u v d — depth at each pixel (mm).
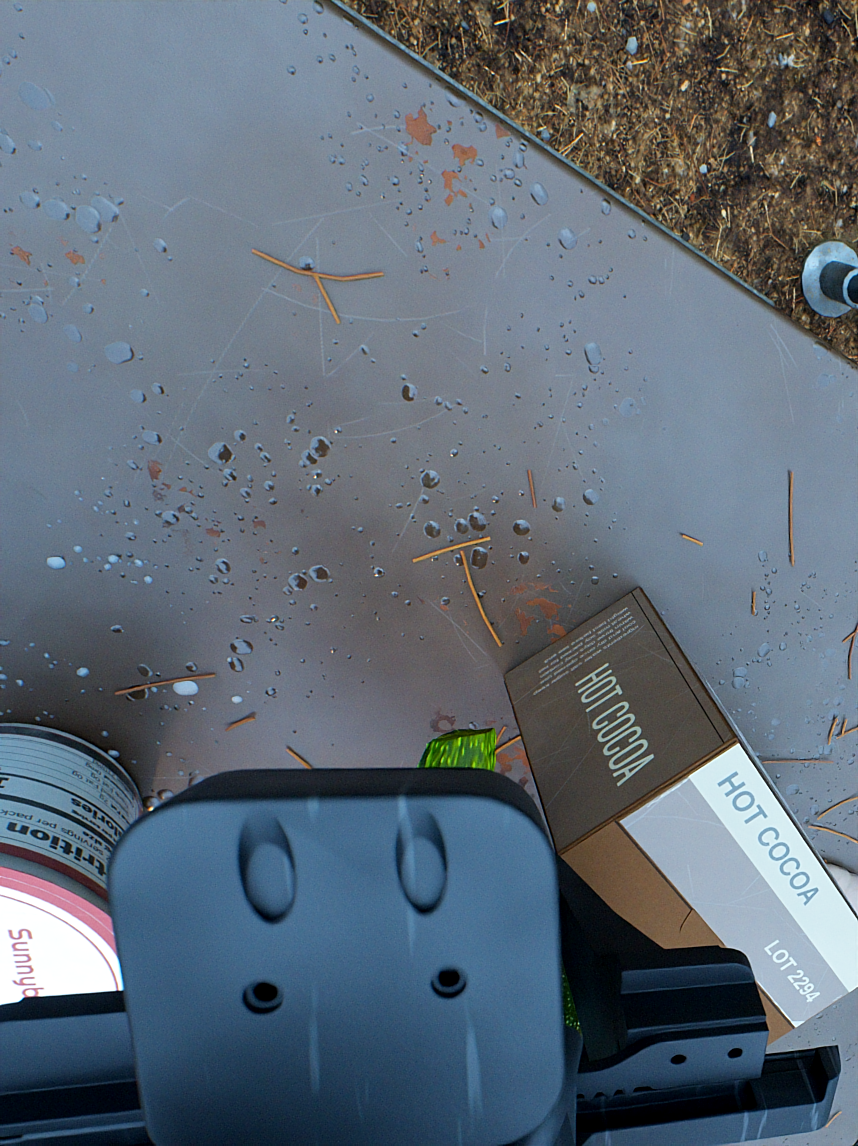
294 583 344
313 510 334
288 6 264
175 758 362
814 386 373
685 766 299
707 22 1060
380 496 339
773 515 396
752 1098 217
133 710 348
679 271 334
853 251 1239
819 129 1155
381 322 311
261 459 320
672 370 351
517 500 356
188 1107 115
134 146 268
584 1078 199
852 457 395
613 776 312
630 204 1124
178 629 339
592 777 317
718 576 402
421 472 340
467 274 313
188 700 353
